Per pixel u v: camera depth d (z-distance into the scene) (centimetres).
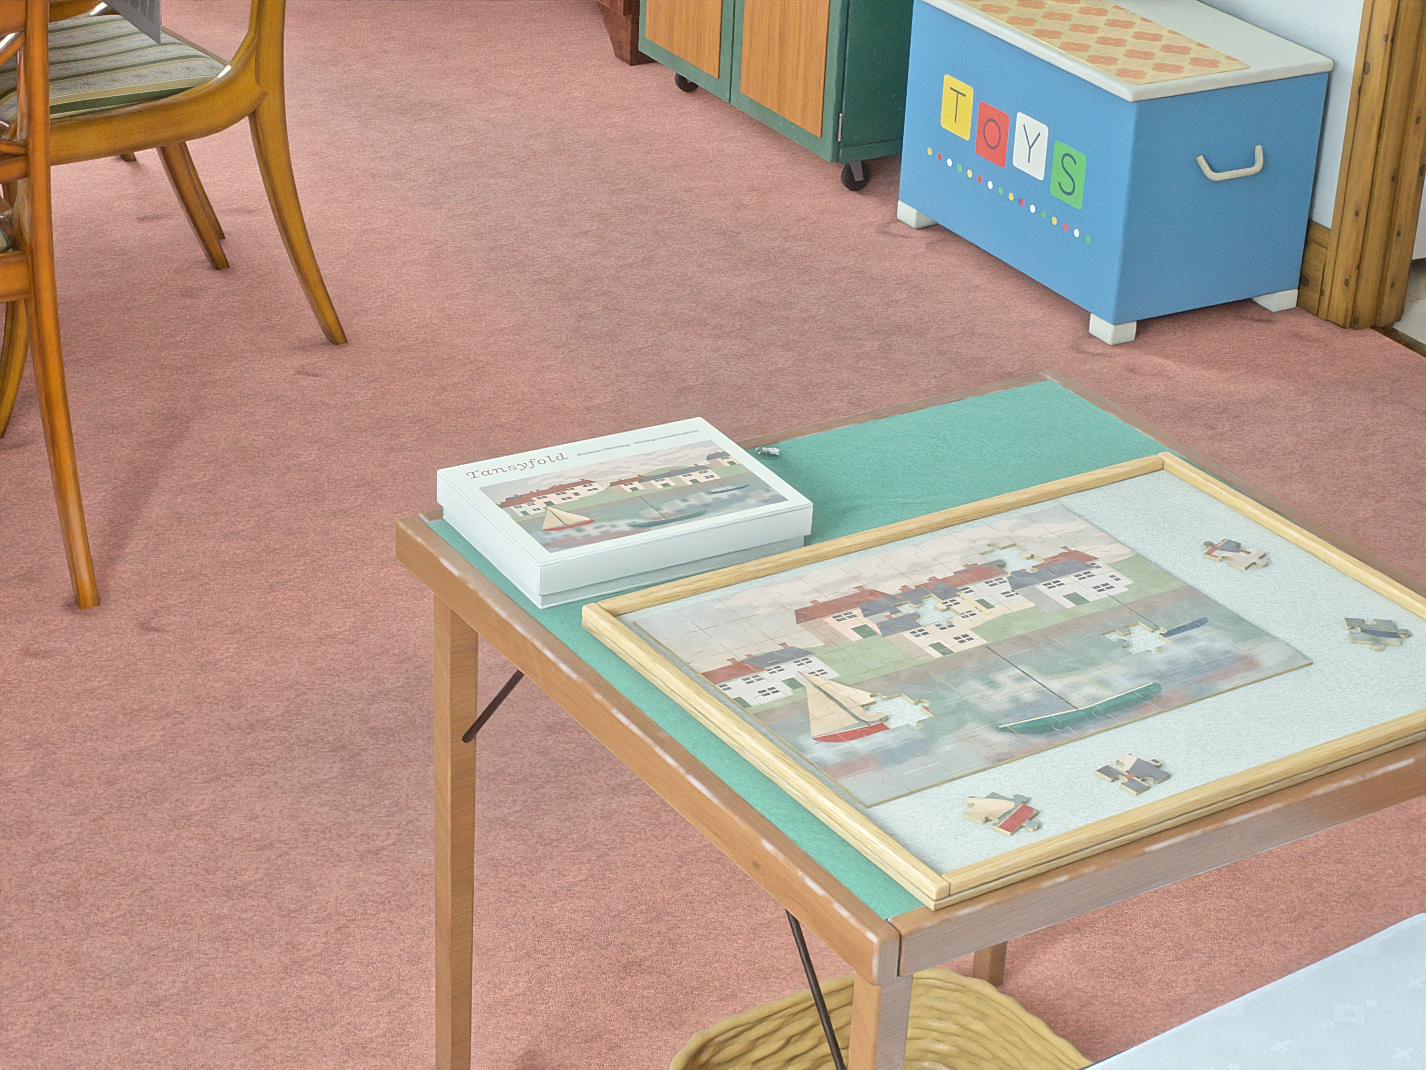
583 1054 302.0
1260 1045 224.0
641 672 232.3
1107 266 470.1
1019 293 491.9
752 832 213.0
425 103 564.7
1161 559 252.4
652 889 329.4
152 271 483.7
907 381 457.5
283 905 323.4
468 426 435.7
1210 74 461.7
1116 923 327.4
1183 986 317.3
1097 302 474.3
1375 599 247.5
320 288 453.8
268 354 455.9
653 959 317.5
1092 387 458.6
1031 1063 286.0
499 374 453.0
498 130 552.7
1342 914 331.0
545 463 255.3
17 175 362.9
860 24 511.9
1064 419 279.6
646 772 224.8
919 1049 294.8
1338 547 258.0
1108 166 464.8
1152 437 276.7
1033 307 486.7
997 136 489.2
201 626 378.3
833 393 452.2
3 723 354.8
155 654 371.3
